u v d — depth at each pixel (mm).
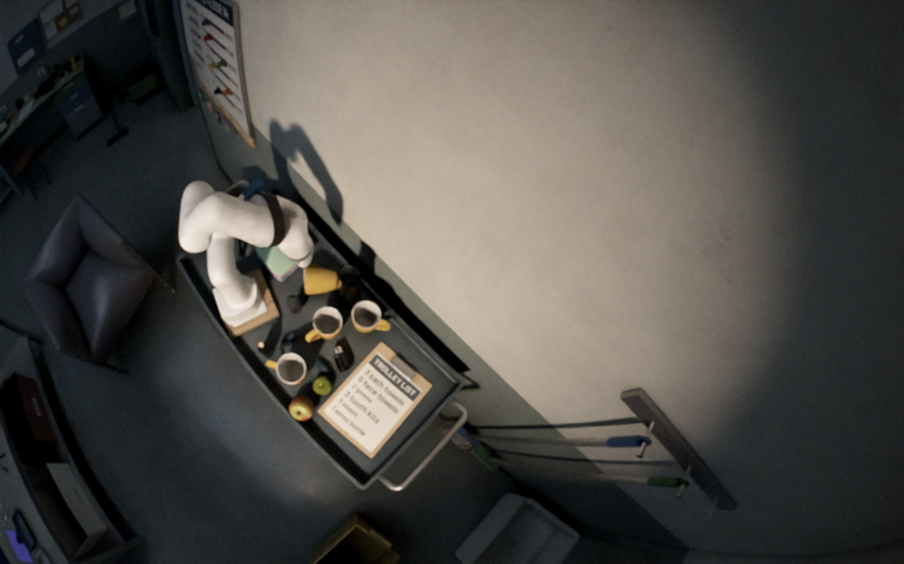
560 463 1177
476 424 1567
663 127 297
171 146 2056
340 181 899
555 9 281
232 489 1409
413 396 1027
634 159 349
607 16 251
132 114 2018
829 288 218
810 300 249
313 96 709
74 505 644
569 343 672
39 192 1371
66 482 697
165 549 1049
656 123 300
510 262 641
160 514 1147
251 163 1427
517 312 731
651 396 585
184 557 1083
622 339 555
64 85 1114
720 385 437
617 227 430
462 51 400
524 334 768
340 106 669
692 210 331
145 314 1584
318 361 968
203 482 1358
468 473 1863
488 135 479
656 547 1084
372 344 1060
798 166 196
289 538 1397
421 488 1751
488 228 621
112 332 1175
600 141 366
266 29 634
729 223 301
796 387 310
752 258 298
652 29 229
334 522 1524
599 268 499
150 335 1555
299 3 504
